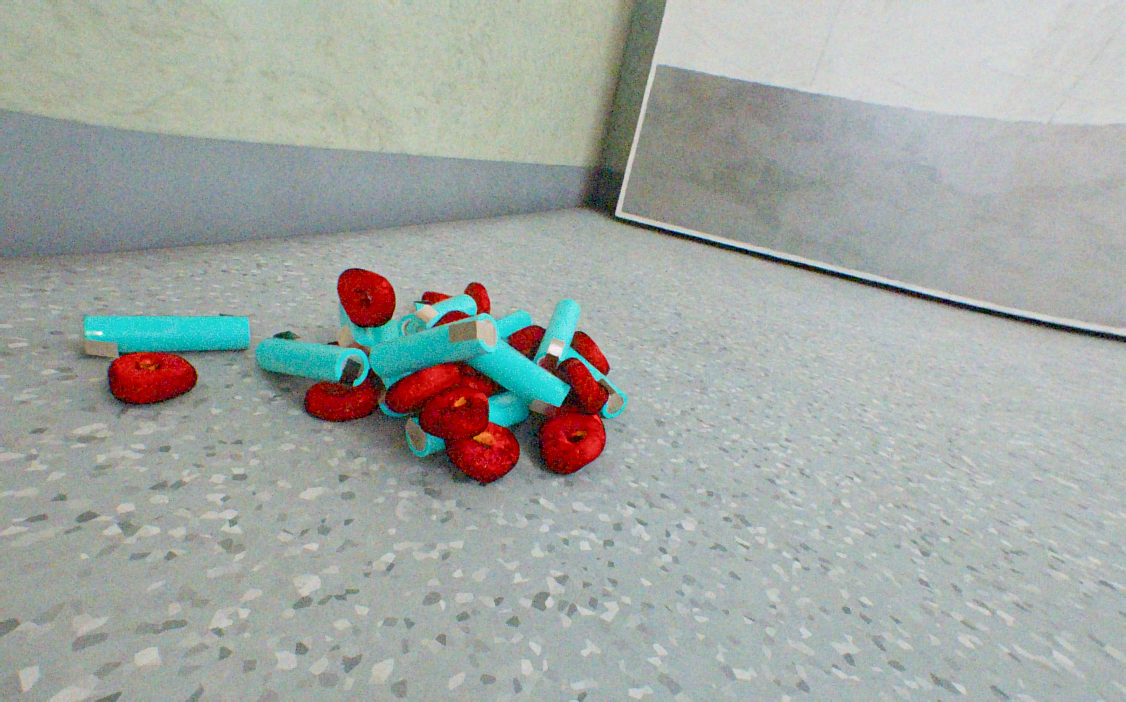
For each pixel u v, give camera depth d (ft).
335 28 1.726
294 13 1.597
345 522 0.717
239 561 0.633
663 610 0.694
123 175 1.343
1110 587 0.977
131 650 0.531
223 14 1.439
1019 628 0.823
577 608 0.668
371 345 0.994
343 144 1.888
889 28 2.987
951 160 3.058
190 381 0.892
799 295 2.689
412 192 2.267
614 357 1.440
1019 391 1.928
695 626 0.683
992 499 1.161
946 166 3.071
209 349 1.026
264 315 1.228
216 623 0.564
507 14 2.486
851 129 3.148
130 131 1.331
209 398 0.904
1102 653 0.828
